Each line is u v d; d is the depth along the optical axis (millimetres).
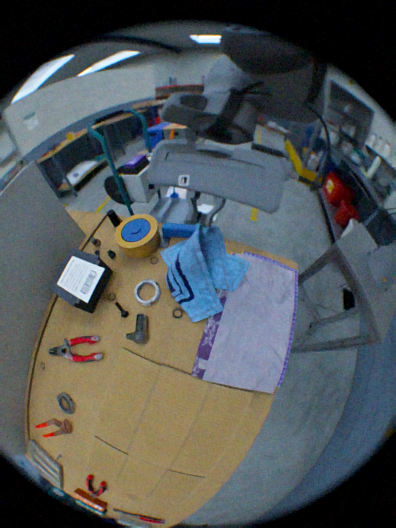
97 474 125
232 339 284
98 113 1590
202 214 214
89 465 136
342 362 820
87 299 264
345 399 640
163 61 1769
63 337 303
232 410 229
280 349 265
